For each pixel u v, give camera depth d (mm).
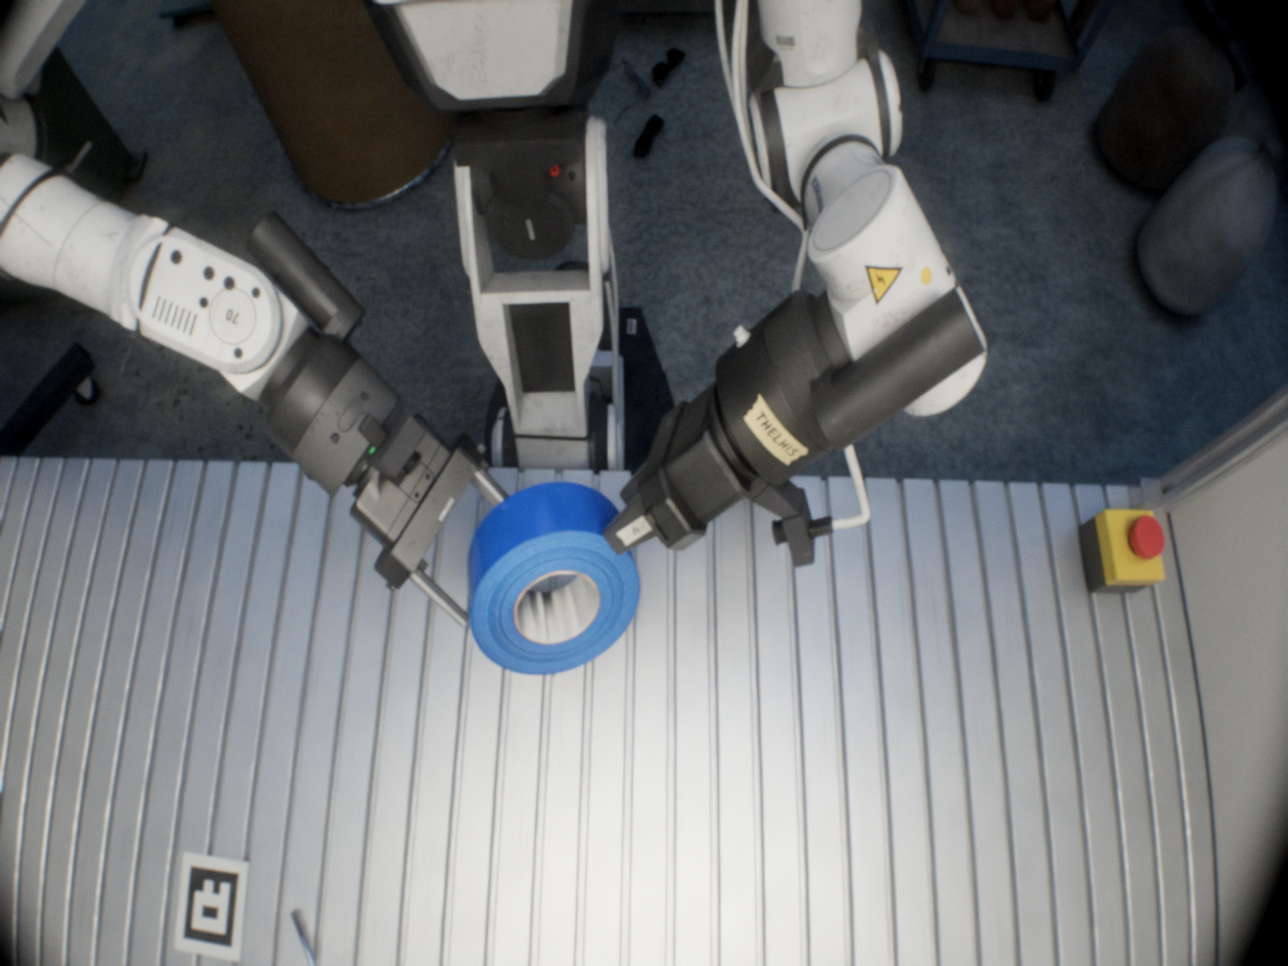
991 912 623
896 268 356
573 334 778
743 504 755
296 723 690
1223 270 1504
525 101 557
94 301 429
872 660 701
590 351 791
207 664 708
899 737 677
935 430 1629
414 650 711
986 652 701
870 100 536
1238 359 1686
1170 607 709
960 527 743
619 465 945
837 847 647
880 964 613
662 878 642
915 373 347
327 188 1803
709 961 619
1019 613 712
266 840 654
